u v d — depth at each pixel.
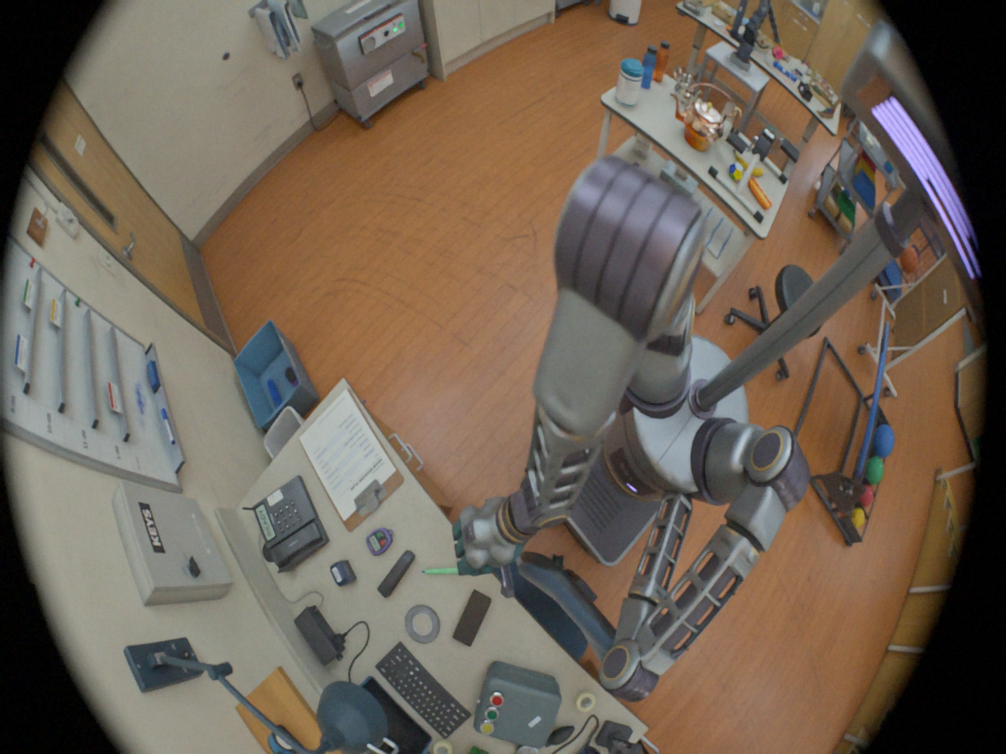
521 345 1.938
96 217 0.853
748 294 1.970
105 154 1.064
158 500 0.611
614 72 2.650
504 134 2.408
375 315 2.033
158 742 0.233
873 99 0.126
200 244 2.335
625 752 0.666
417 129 2.478
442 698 0.835
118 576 0.400
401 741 0.723
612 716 0.796
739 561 0.547
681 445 0.806
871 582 1.300
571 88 2.568
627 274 0.246
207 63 1.495
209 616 0.613
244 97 1.917
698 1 1.942
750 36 1.445
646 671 0.570
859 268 0.294
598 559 1.362
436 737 0.802
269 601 0.868
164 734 0.259
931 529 1.183
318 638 0.845
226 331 2.049
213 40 1.416
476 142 2.394
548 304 1.999
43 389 0.355
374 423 1.093
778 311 1.927
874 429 1.494
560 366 0.340
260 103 2.060
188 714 0.348
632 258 0.240
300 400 1.758
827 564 1.426
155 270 1.351
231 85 1.765
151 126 1.408
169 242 1.725
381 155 2.417
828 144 2.492
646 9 3.150
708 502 0.763
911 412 1.600
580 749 0.767
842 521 1.434
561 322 0.322
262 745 0.447
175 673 0.377
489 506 0.740
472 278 2.066
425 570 0.955
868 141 1.318
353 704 0.433
